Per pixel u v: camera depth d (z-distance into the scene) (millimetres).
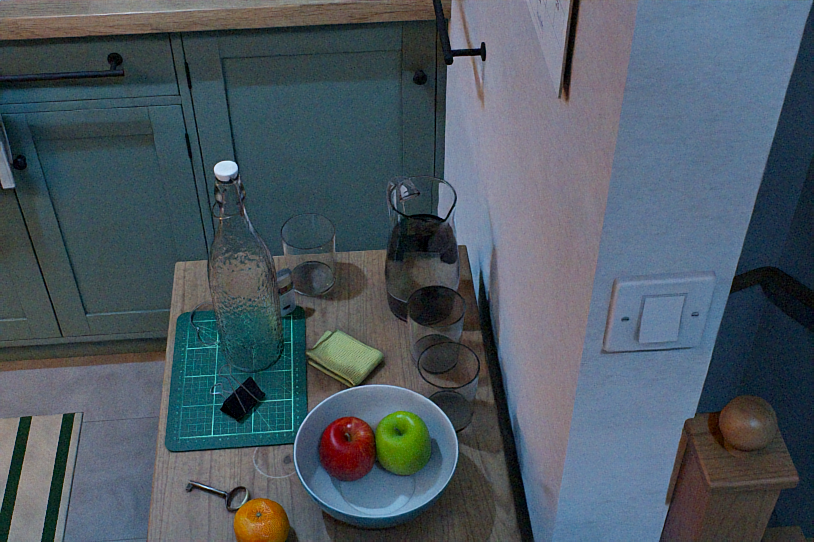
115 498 2155
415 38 1880
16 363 2419
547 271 1093
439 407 1269
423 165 2074
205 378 1406
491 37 1374
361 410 1306
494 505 1264
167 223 2128
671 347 945
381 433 1239
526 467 1306
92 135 1963
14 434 2268
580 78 895
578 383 982
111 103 1919
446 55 1427
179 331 1467
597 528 1152
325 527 1244
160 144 1989
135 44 1842
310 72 1917
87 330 2306
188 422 1353
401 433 1250
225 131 1981
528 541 1326
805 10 730
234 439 1333
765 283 3224
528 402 1261
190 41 1847
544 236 1098
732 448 998
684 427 1038
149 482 2183
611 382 985
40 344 2323
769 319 3261
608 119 812
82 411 2318
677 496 1101
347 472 1231
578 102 908
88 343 2405
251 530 1191
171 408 1369
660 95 769
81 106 1919
